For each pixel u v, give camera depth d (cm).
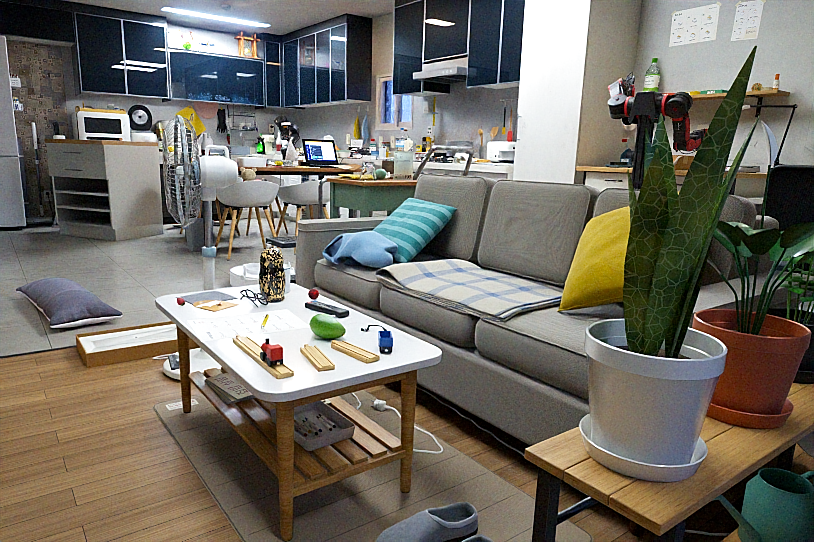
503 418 165.9
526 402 157.9
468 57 471.0
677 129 284.5
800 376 91.1
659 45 376.0
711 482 62.3
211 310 172.9
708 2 348.7
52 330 276.3
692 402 60.0
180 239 561.0
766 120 329.9
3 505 142.3
